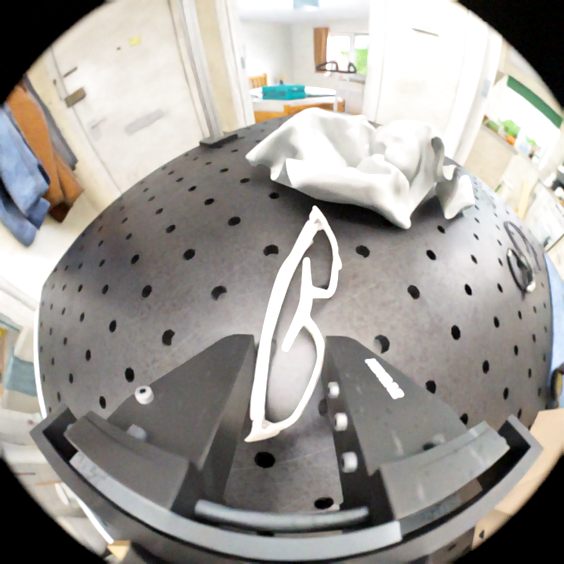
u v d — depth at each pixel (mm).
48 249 279
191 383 53
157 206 192
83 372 95
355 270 128
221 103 893
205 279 133
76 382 89
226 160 231
